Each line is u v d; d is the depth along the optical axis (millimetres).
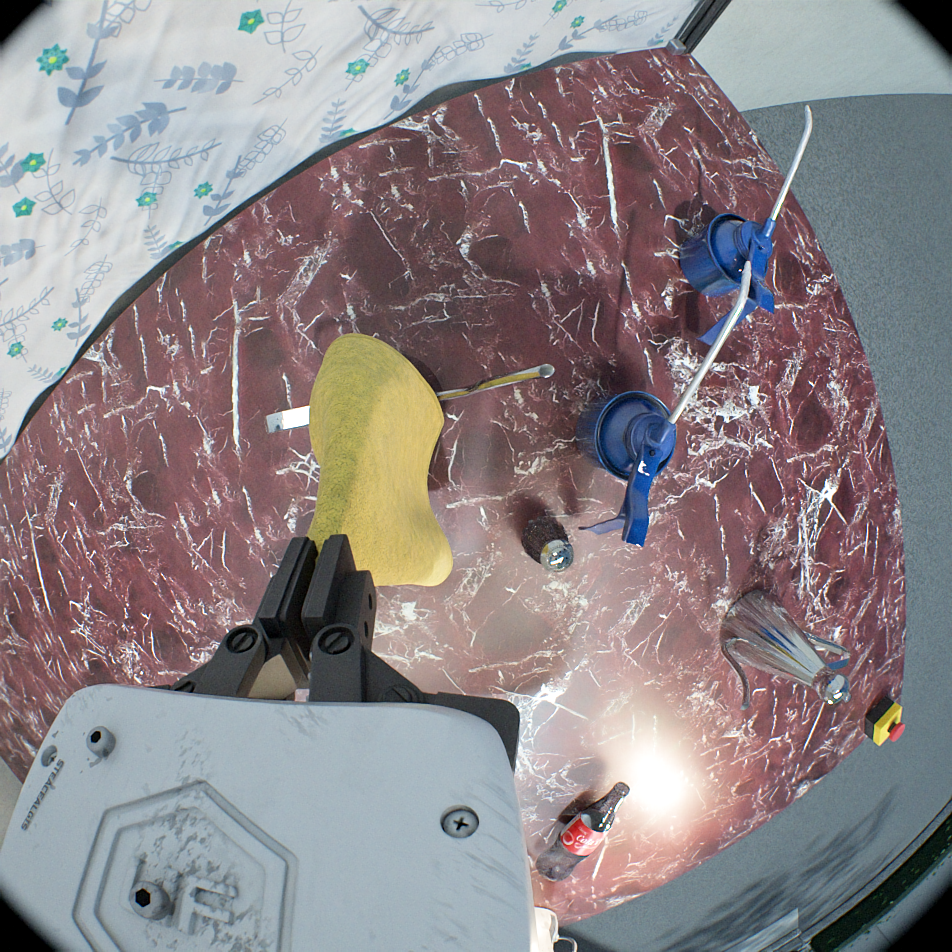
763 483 427
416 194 366
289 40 193
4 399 306
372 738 59
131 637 410
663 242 385
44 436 369
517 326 390
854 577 459
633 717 458
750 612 420
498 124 358
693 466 418
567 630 434
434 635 426
